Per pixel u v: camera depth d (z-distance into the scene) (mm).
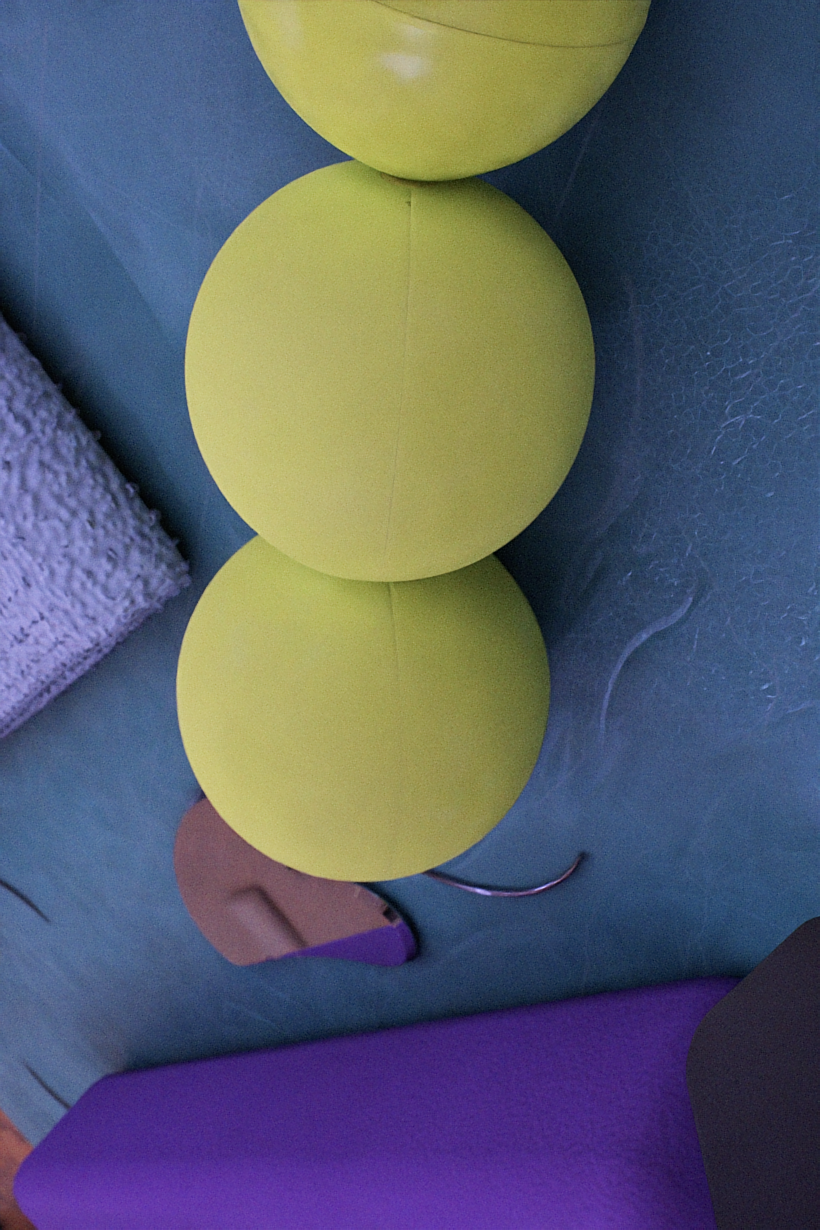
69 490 246
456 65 119
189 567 266
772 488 174
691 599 192
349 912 297
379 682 171
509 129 128
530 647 187
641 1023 230
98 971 430
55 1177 406
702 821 217
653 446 181
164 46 194
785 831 207
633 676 208
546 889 251
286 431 141
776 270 157
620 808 228
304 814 177
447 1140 244
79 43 203
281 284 140
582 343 151
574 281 154
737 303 162
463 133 127
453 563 157
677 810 219
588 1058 233
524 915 264
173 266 219
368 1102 284
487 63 120
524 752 186
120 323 235
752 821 210
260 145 193
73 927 421
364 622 173
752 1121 97
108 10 196
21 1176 433
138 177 212
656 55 151
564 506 197
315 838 179
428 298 137
